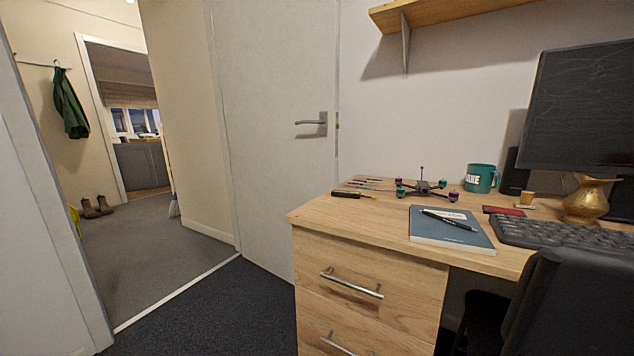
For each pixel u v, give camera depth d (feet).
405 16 2.438
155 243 6.332
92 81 8.408
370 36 3.056
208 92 5.122
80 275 2.952
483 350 1.698
